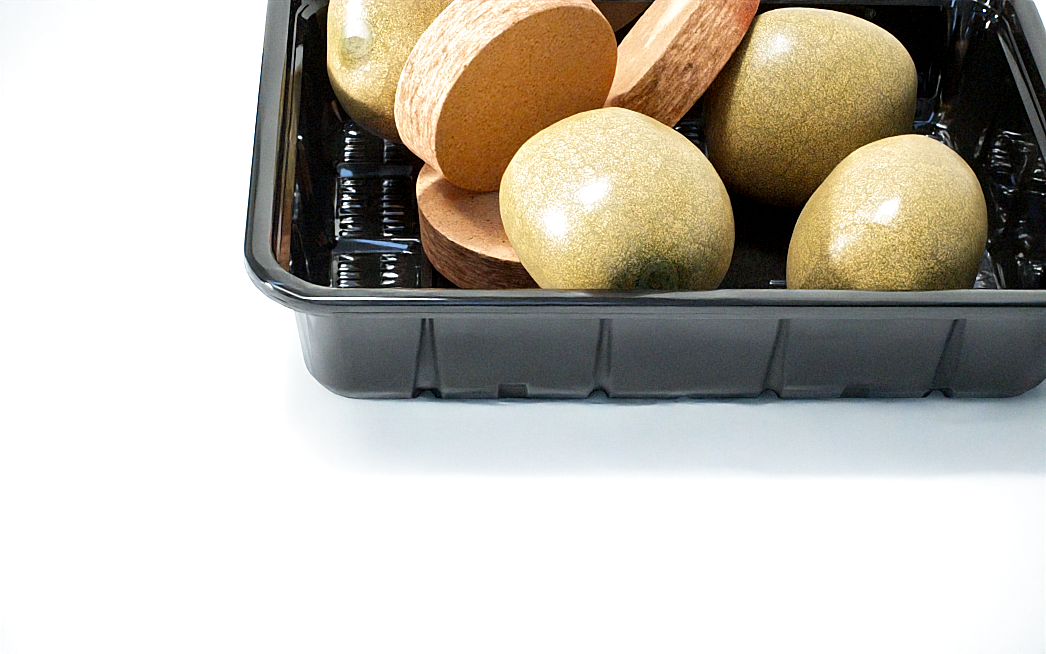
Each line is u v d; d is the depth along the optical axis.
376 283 0.516
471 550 0.451
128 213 0.534
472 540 0.454
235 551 0.449
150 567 0.445
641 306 0.453
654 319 0.466
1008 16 0.550
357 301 0.450
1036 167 0.514
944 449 0.479
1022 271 0.517
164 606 0.437
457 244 0.501
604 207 0.457
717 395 0.486
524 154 0.475
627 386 0.481
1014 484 0.472
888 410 0.488
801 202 0.527
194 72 0.581
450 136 0.493
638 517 0.460
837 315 0.456
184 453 0.470
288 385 0.488
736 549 0.454
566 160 0.466
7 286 0.511
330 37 0.520
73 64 0.583
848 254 0.468
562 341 0.470
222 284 0.514
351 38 0.512
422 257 0.519
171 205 0.537
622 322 0.467
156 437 0.474
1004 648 0.436
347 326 0.465
